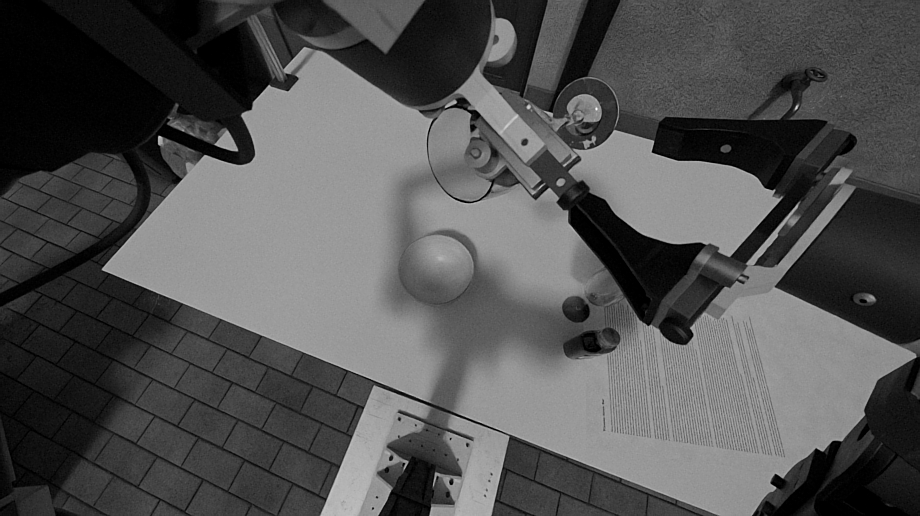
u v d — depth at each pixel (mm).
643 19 1012
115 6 65
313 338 620
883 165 1118
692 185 813
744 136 197
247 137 119
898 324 123
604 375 606
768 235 156
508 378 599
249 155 133
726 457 553
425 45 97
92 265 1410
